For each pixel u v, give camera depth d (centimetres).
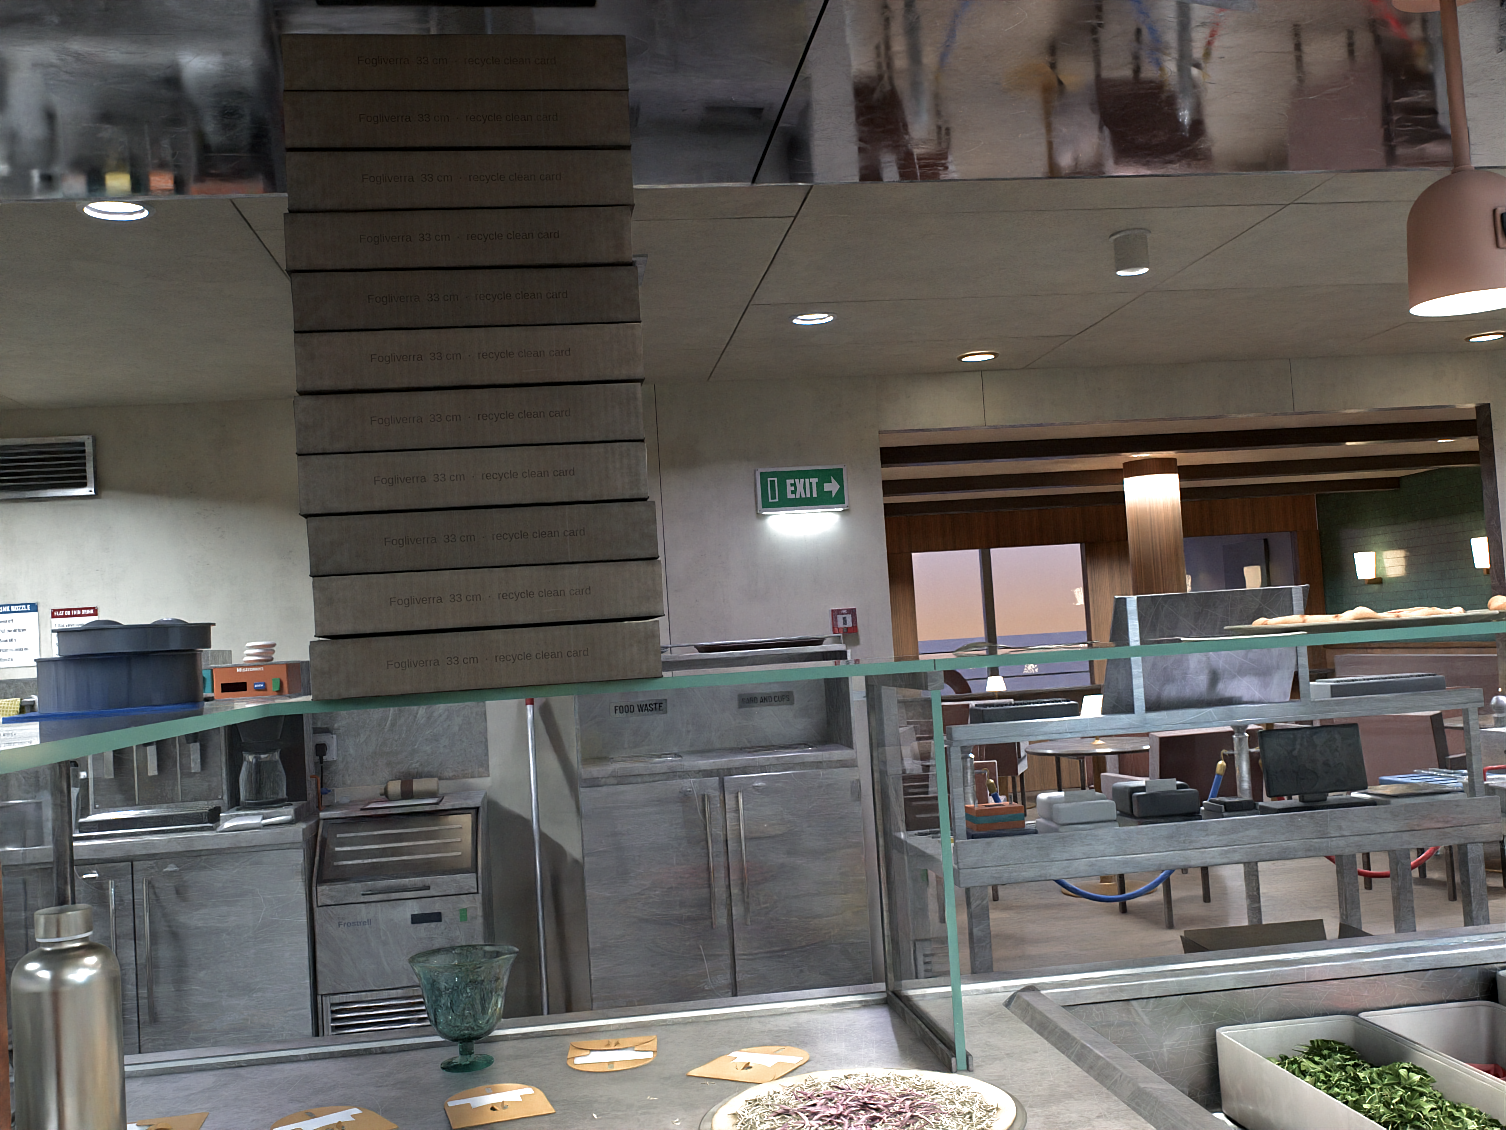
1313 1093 150.7
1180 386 549.6
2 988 110.7
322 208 143.4
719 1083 151.6
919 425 535.8
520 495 145.0
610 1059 162.4
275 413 506.6
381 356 143.7
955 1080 143.3
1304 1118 152.9
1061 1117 134.6
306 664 485.5
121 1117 123.3
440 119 145.9
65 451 494.9
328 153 143.8
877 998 179.6
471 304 145.4
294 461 506.5
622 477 146.6
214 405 504.2
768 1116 135.2
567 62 148.3
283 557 504.2
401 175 144.8
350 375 143.1
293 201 143.0
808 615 526.5
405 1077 161.1
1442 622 161.3
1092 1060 147.4
